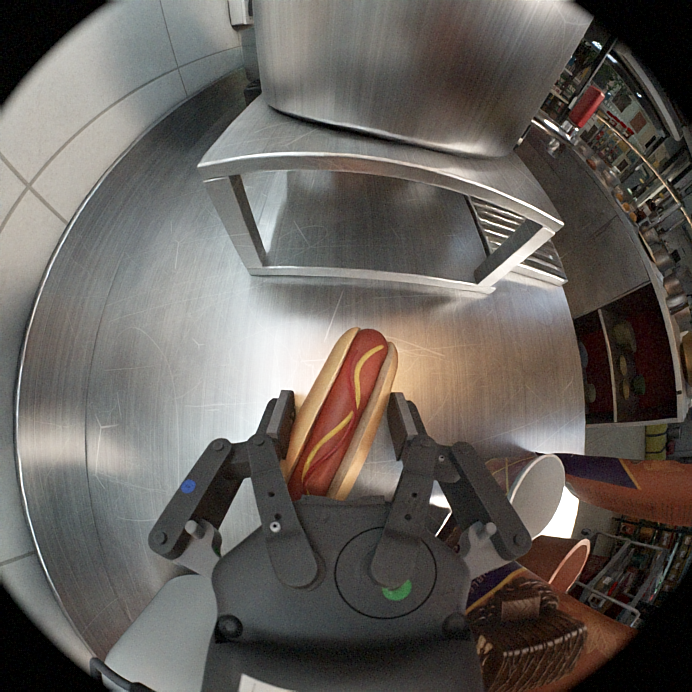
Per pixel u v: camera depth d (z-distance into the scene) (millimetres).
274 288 169
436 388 158
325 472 111
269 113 86
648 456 893
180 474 126
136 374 142
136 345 148
